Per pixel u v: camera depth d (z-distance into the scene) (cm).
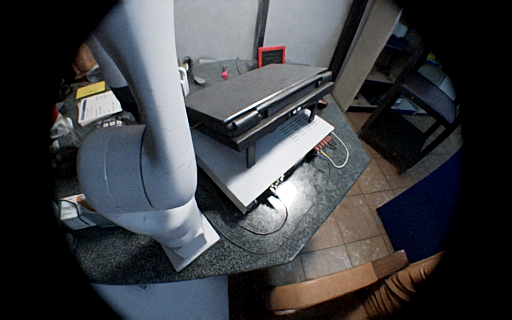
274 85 48.2
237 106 40.1
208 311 57.6
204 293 60.8
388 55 189.9
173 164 15.1
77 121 57.9
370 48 158.3
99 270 34.6
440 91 143.5
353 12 142.7
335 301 60.4
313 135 59.9
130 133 15.7
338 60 177.9
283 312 56.3
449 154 197.6
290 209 50.6
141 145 15.3
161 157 14.4
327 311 58.5
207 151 50.2
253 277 100.4
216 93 49.6
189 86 77.1
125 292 55.9
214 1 131.6
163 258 39.0
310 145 57.0
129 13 9.0
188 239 30.9
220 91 50.5
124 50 10.1
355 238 121.7
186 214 25.2
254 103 40.1
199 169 54.0
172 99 13.8
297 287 47.2
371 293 57.8
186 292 60.0
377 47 150.2
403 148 156.7
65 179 45.0
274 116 42.4
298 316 55.9
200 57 167.5
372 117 155.2
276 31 159.2
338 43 164.0
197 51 162.4
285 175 53.8
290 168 52.3
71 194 43.0
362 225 128.1
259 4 138.8
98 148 14.3
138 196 15.2
